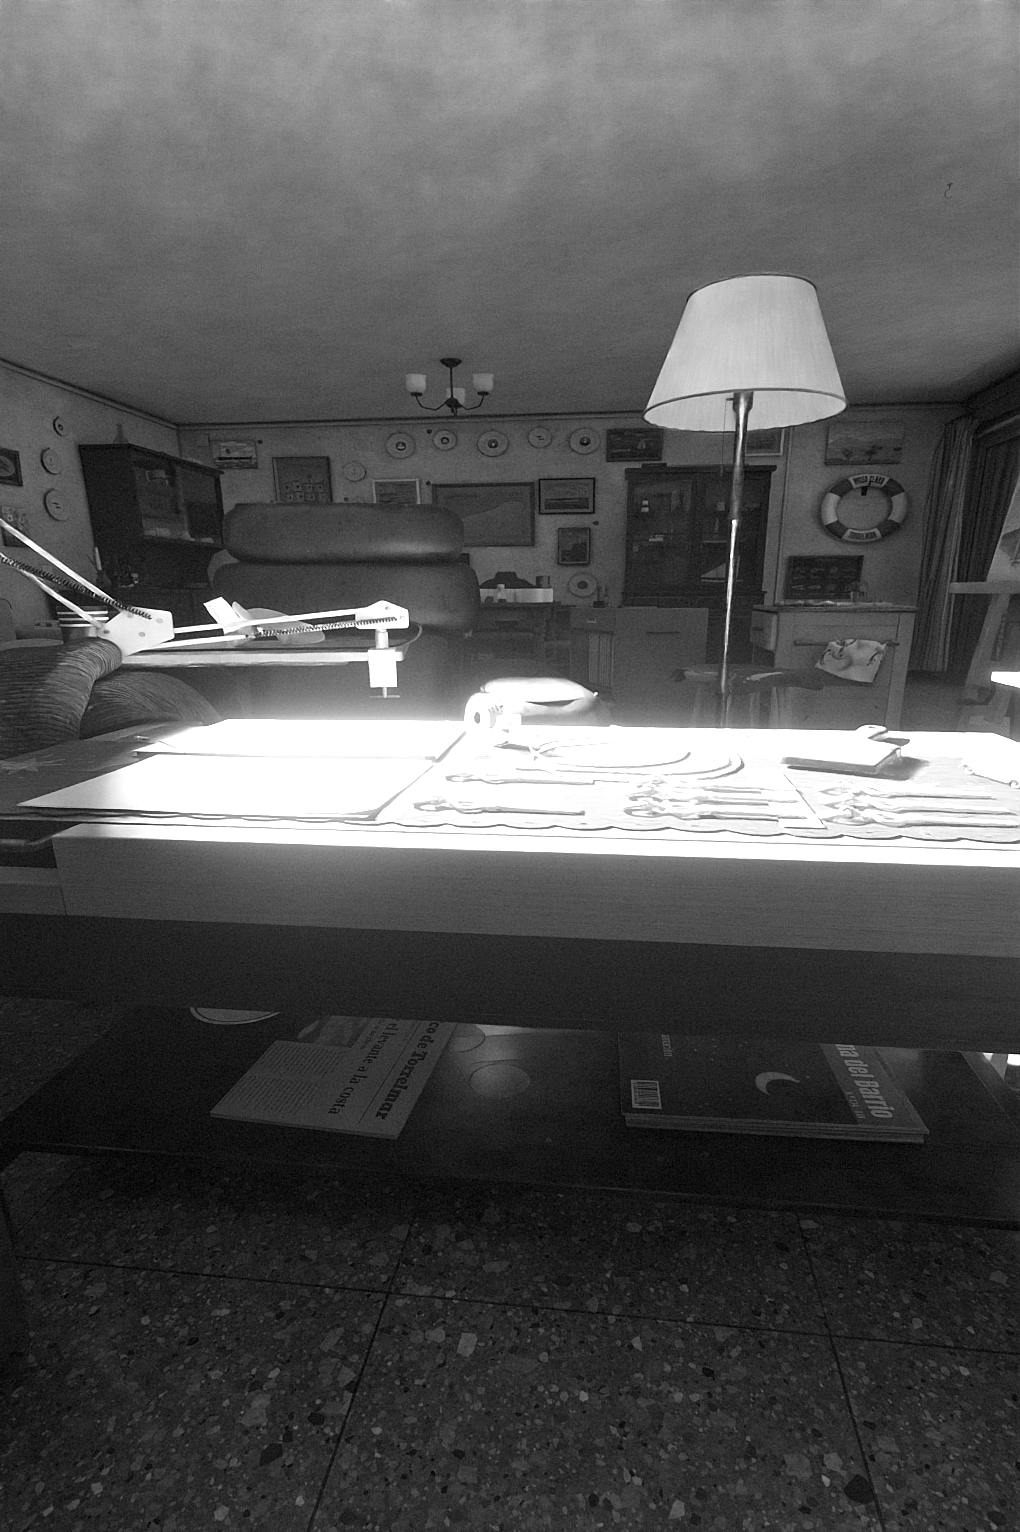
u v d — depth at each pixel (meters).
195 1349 0.716
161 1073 0.921
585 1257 0.812
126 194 2.681
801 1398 0.669
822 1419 0.652
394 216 2.844
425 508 1.817
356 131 2.319
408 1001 0.641
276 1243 0.832
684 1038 0.951
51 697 1.041
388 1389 0.679
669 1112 0.816
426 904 0.585
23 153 2.429
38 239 3.018
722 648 1.916
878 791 0.720
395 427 6.144
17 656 1.107
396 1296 0.769
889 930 0.549
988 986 0.579
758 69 2.049
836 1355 0.706
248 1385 0.683
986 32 1.915
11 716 1.028
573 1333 0.729
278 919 0.604
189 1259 0.813
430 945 0.623
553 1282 0.783
